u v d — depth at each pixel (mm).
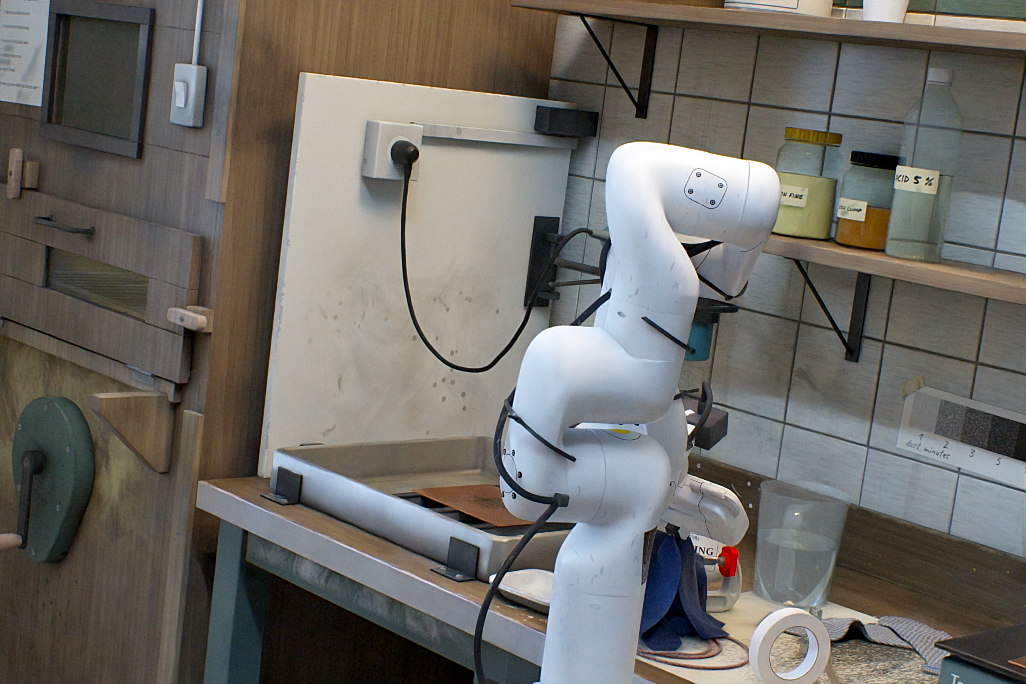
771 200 1790
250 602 2674
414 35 2829
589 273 3017
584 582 1836
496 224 2930
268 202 2705
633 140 2938
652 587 2201
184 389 2736
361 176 2726
